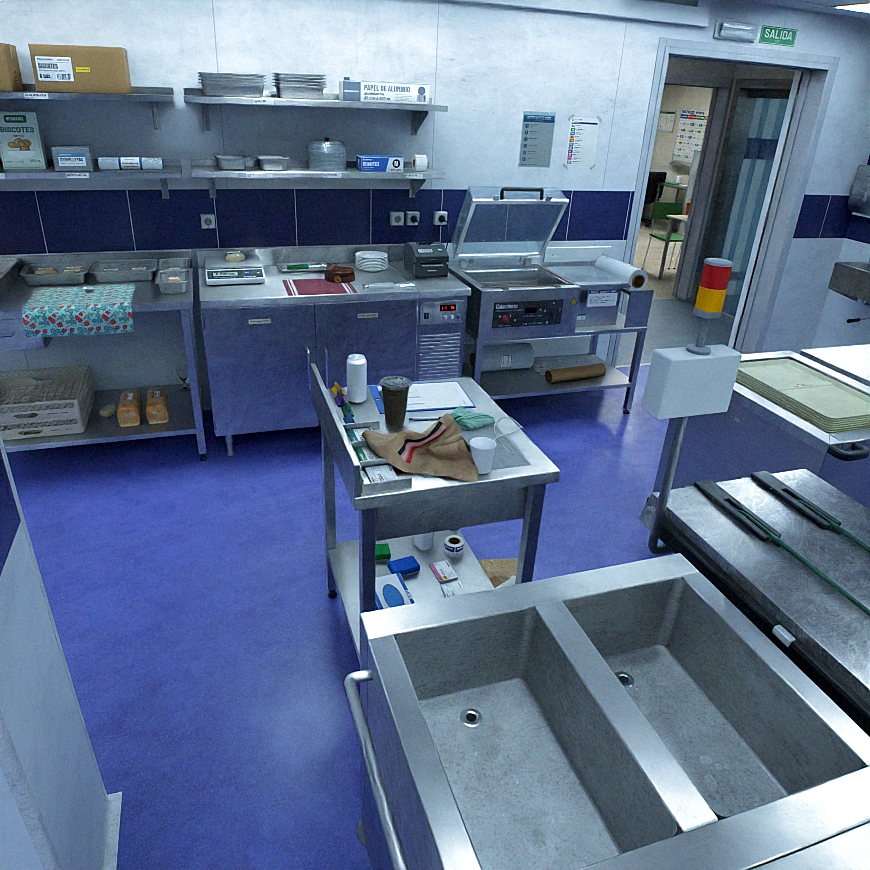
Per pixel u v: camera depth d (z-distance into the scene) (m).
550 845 1.146
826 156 4.828
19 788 1.215
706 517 1.717
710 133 6.449
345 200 3.919
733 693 1.369
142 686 2.255
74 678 2.268
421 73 3.733
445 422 1.929
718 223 6.643
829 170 4.892
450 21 3.657
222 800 1.904
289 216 3.861
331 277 3.600
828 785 1.036
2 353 3.702
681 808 0.995
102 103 3.327
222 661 2.374
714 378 1.519
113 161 3.275
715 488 1.824
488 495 1.950
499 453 1.974
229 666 2.355
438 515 1.925
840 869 0.917
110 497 3.272
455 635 1.356
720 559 1.577
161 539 2.992
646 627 1.544
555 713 1.342
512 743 1.330
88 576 2.743
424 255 3.743
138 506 3.215
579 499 3.454
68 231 3.537
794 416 2.315
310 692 2.271
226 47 3.386
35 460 3.553
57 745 1.463
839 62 4.514
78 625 2.492
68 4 3.102
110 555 2.872
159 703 2.196
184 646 2.428
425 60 3.709
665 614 1.543
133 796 1.899
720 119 6.302
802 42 4.362
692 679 1.494
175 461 3.613
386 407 2.071
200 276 3.633
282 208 3.829
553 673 1.333
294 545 3.000
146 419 3.606
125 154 3.461
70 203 3.481
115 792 1.906
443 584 2.413
